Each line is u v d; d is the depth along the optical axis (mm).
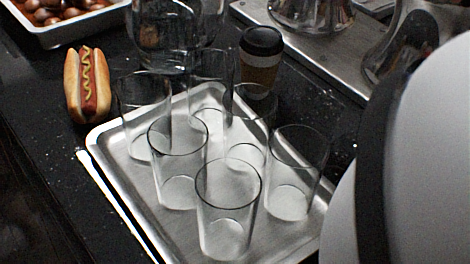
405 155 125
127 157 629
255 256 531
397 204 126
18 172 1240
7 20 859
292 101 739
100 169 616
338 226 196
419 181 114
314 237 549
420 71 137
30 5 843
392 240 129
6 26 845
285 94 751
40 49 801
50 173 606
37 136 653
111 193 589
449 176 103
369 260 128
